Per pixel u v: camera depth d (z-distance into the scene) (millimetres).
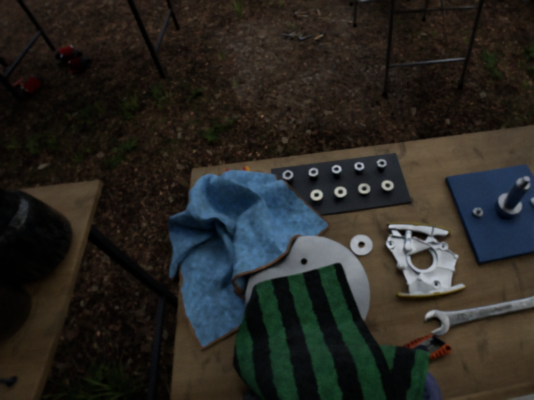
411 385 386
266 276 547
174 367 493
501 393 433
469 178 679
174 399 465
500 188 660
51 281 583
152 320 1236
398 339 510
